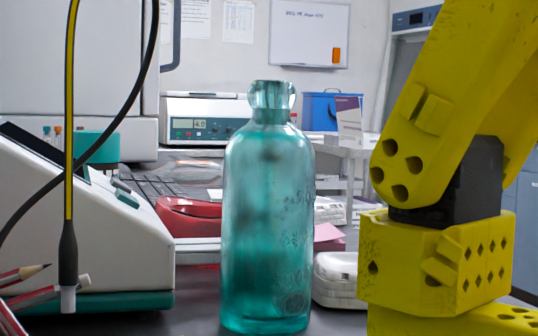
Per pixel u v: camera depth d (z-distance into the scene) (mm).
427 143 202
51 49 1327
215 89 4726
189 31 4626
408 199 208
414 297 214
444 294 213
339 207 863
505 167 238
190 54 4647
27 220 447
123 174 1135
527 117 230
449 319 222
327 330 476
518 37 188
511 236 237
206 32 4663
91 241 460
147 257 471
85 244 459
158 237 472
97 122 1369
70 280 339
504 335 209
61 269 338
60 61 1335
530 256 3598
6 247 446
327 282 522
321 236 740
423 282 212
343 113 2753
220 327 475
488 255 226
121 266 467
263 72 4820
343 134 2793
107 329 463
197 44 4655
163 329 467
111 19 1357
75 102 1352
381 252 222
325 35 4926
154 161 1414
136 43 1377
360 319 502
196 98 4124
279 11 4802
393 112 210
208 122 4081
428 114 197
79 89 1351
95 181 525
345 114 2736
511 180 244
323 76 4963
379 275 222
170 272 477
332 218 851
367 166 3225
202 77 4689
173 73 4625
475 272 220
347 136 2756
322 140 3182
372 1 5023
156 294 476
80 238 458
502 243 235
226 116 4113
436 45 198
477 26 189
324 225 787
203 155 4039
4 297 452
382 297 222
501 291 235
